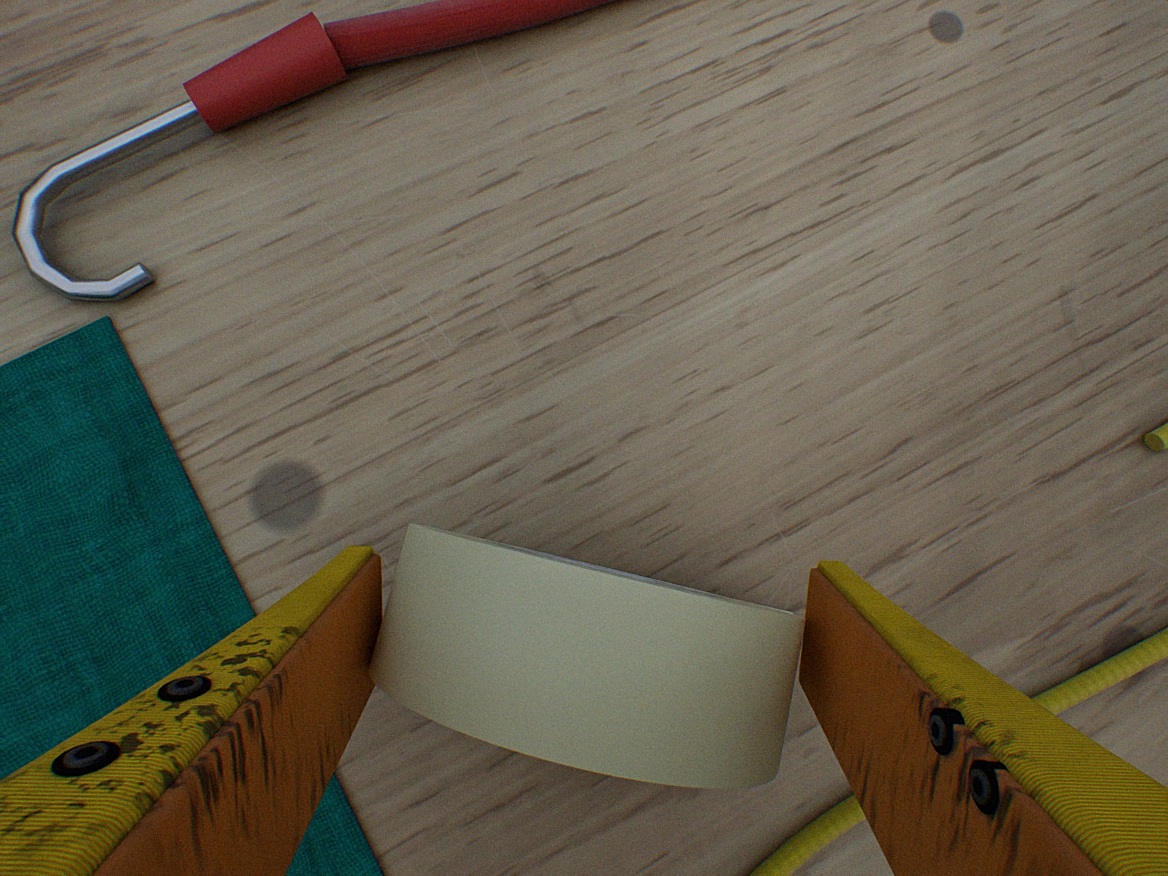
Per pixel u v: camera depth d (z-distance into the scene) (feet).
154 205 0.435
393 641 0.277
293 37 0.420
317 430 0.423
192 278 0.430
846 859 0.409
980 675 0.222
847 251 0.464
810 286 0.459
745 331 0.451
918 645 0.242
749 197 0.465
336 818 0.389
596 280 0.449
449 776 0.400
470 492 0.424
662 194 0.461
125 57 0.448
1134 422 0.461
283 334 0.429
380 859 0.391
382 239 0.443
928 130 0.482
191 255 0.432
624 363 0.442
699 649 0.248
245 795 0.193
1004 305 0.467
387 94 0.457
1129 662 0.425
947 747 0.201
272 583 0.408
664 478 0.433
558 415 0.434
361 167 0.449
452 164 0.453
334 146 0.449
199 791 0.169
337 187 0.445
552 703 0.238
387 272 0.440
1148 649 0.428
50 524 0.401
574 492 0.428
